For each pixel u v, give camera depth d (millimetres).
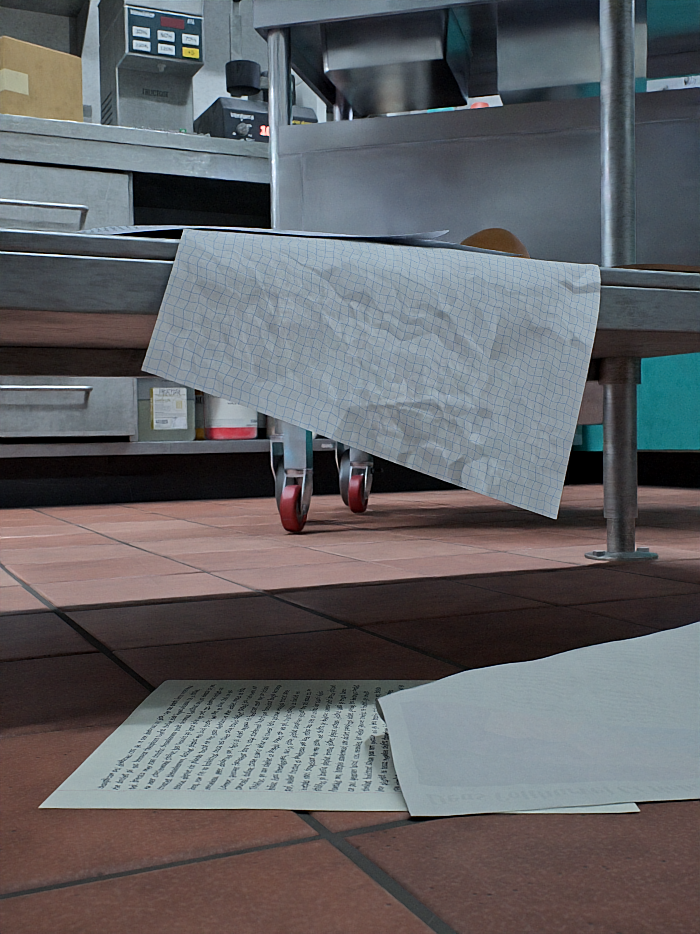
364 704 625
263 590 1095
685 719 560
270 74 1869
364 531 1755
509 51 1838
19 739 560
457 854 401
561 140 1627
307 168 1730
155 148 2581
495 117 1649
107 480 2624
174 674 711
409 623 890
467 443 603
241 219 3378
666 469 3018
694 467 2918
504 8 1837
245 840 415
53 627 898
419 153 1683
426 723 506
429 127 1675
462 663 735
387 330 589
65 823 436
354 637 837
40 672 725
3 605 1024
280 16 1840
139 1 2706
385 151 1696
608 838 414
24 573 1265
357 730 569
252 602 1023
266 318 560
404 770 473
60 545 1609
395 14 1891
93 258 535
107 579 1200
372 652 778
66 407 2508
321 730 570
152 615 956
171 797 464
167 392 2681
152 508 2433
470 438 604
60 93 2596
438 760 484
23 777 497
